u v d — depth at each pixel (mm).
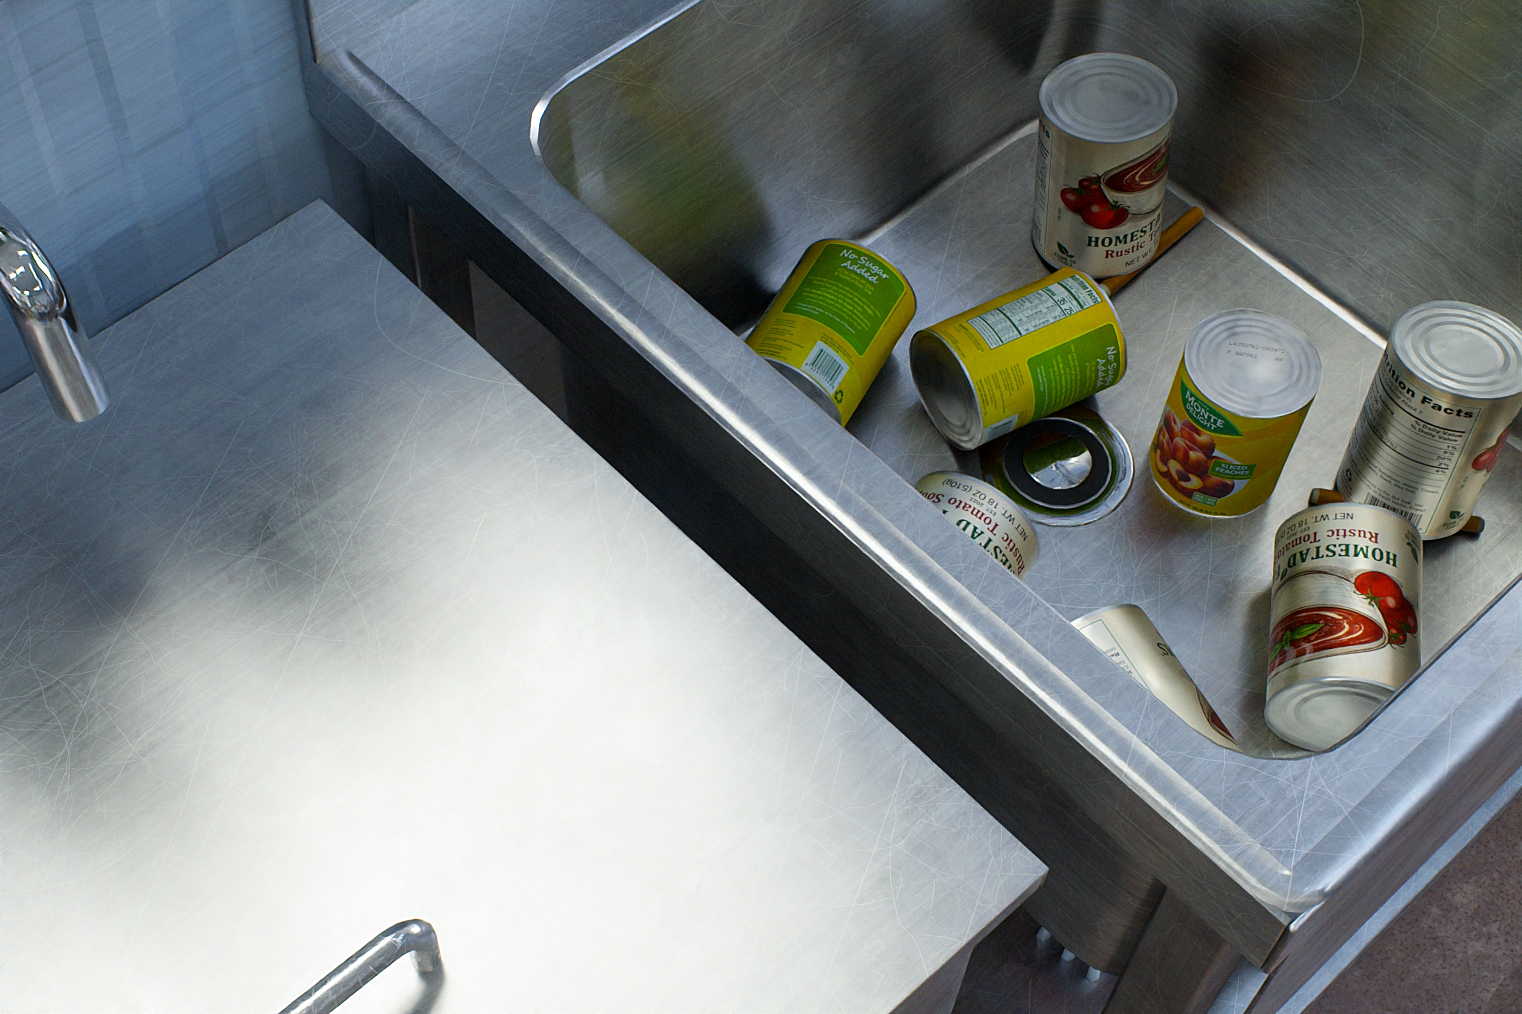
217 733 897
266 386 993
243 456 972
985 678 912
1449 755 882
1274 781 875
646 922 860
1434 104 1227
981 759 1064
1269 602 1253
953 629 909
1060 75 1321
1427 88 1224
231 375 995
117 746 892
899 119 1325
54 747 891
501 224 1015
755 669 923
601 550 952
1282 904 847
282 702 906
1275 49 1293
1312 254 1365
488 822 881
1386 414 1223
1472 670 906
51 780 883
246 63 1058
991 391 1247
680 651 927
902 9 1247
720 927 860
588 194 1143
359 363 1002
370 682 913
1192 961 949
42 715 899
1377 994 1780
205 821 876
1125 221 1331
